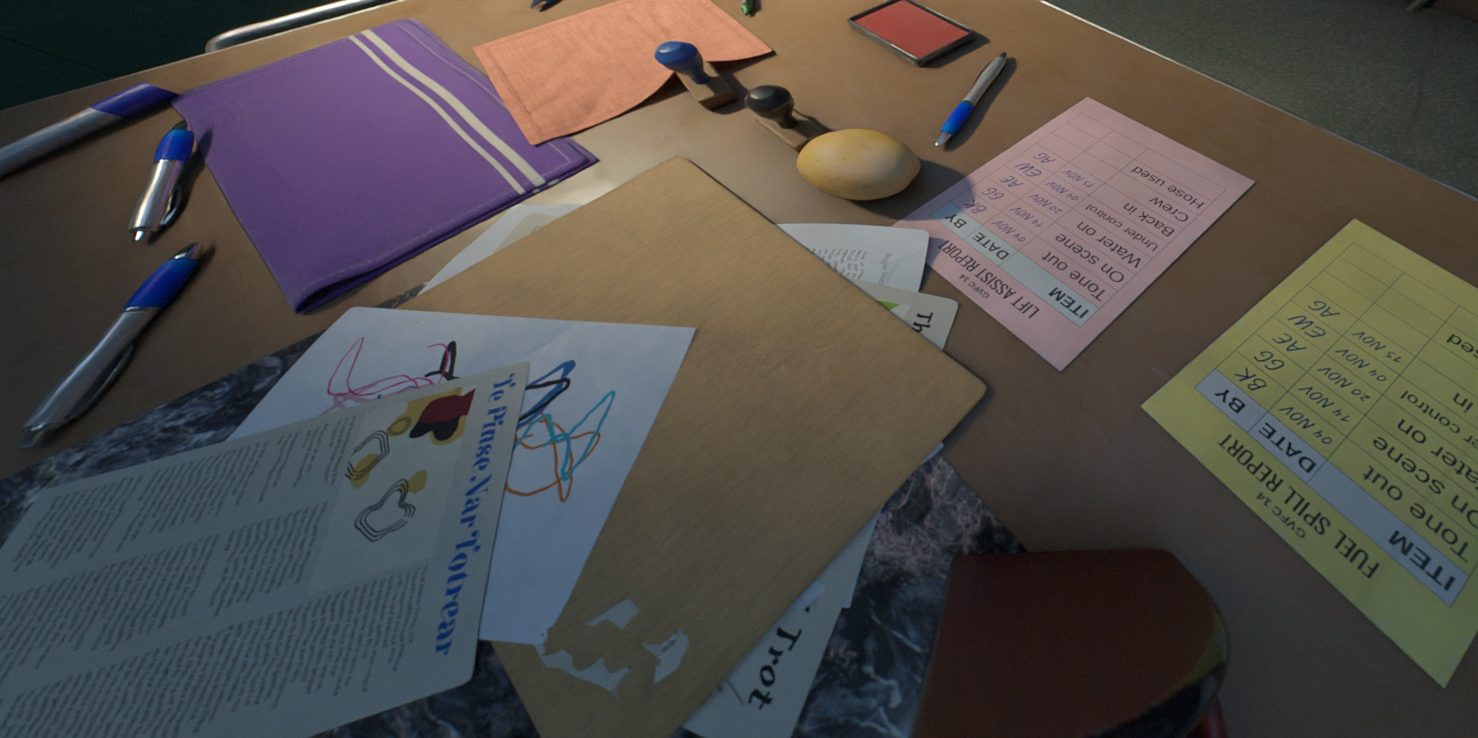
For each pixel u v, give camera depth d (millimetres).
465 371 254
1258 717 177
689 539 208
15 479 229
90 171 354
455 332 268
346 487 222
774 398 244
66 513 220
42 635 194
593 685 181
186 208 332
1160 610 153
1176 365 258
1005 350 264
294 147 365
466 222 319
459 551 206
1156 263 296
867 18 456
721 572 201
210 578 204
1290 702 180
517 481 222
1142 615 150
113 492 225
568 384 249
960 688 118
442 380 251
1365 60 1449
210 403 250
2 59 1135
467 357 259
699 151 361
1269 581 202
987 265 296
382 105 394
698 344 262
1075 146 358
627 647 187
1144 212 320
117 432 241
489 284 286
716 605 194
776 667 186
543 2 484
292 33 465
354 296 288
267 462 230
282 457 231
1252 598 198
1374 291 282
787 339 263
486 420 238
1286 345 263
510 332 267
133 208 332
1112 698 113
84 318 281
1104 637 139
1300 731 175
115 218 327
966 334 270
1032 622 148
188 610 198
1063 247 303
